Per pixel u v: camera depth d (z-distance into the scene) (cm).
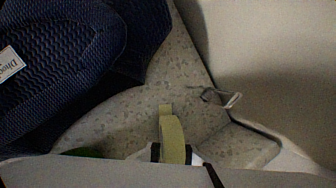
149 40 9.1
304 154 8.9
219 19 8.9
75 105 10.5
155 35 9.2
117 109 12.1
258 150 10.3
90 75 7.3
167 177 5.2
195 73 13.7
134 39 8.3
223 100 15.6
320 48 5.0
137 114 12.6
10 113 6.8
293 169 9.0
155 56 12.3
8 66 5.8
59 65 6.9
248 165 9.7
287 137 9.5
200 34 12.0
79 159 6.2
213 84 15.5
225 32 9.1
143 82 11.7
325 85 5.6
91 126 11.7
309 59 5.6
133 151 13.1
